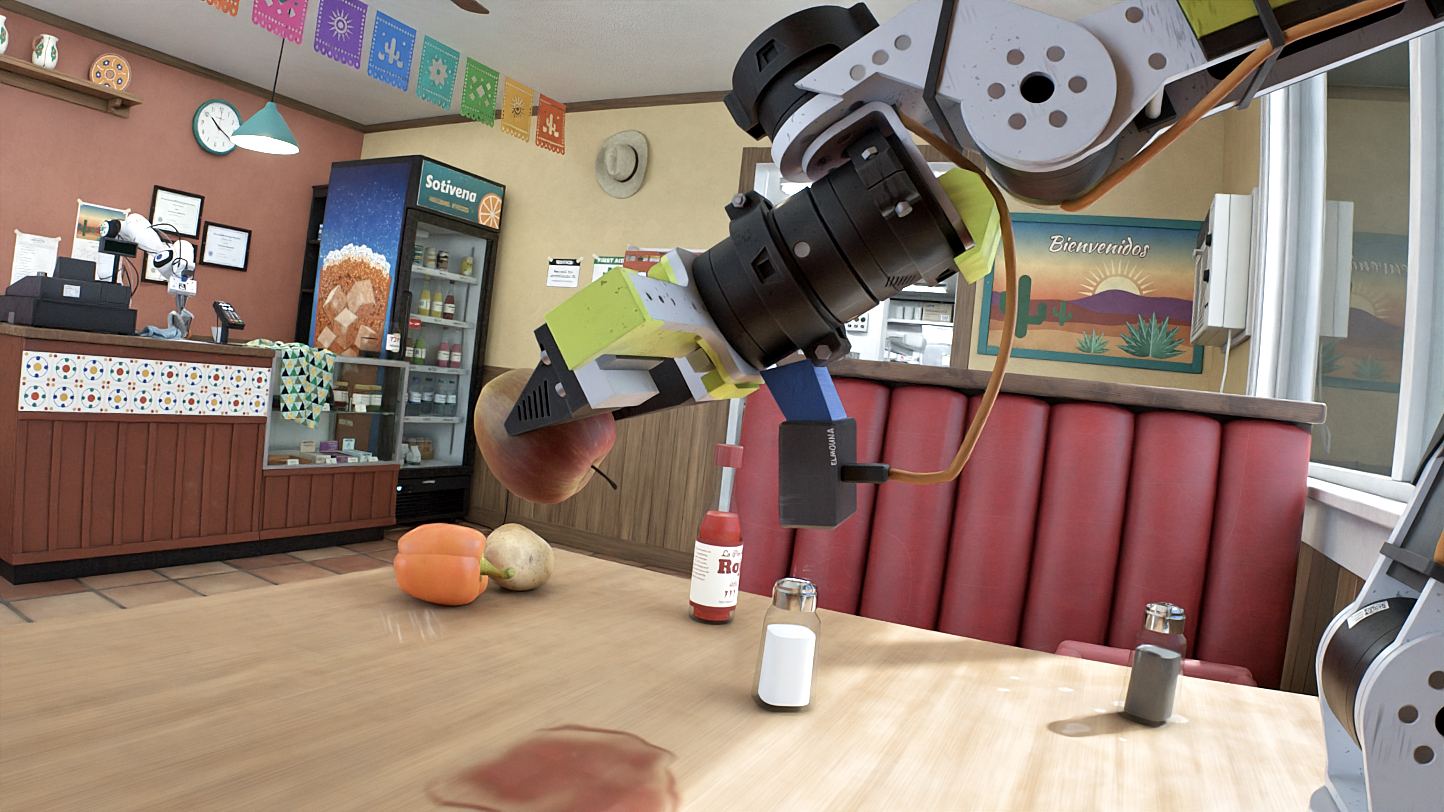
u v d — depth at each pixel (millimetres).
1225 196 2249
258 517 3321
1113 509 1265
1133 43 264
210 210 4458
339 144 5237
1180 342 3237
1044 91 287
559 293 4602
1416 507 262
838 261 311
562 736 497
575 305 273
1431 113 1013
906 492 1402
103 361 2656
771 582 1483
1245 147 2541
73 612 2329
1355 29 280
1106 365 3372
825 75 307
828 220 311
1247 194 2463
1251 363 2104
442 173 4270
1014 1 2849
